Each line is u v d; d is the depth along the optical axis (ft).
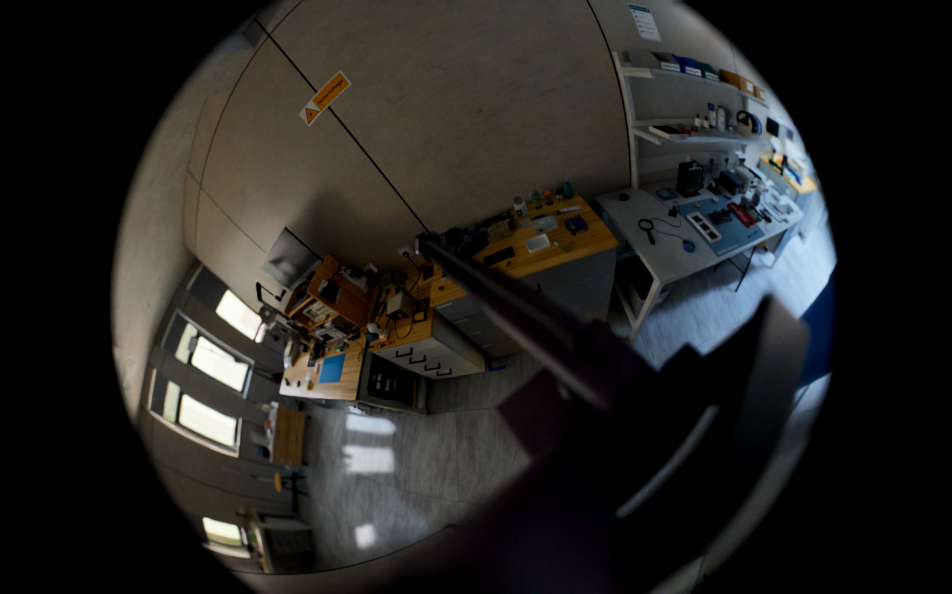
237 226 2.831
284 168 2.300
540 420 1.293
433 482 3.963
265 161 2.006
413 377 5.607
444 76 1.737
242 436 4.110
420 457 4.505
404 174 3.002
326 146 2.275
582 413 1.181
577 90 1.790
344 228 3.715
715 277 3.117
